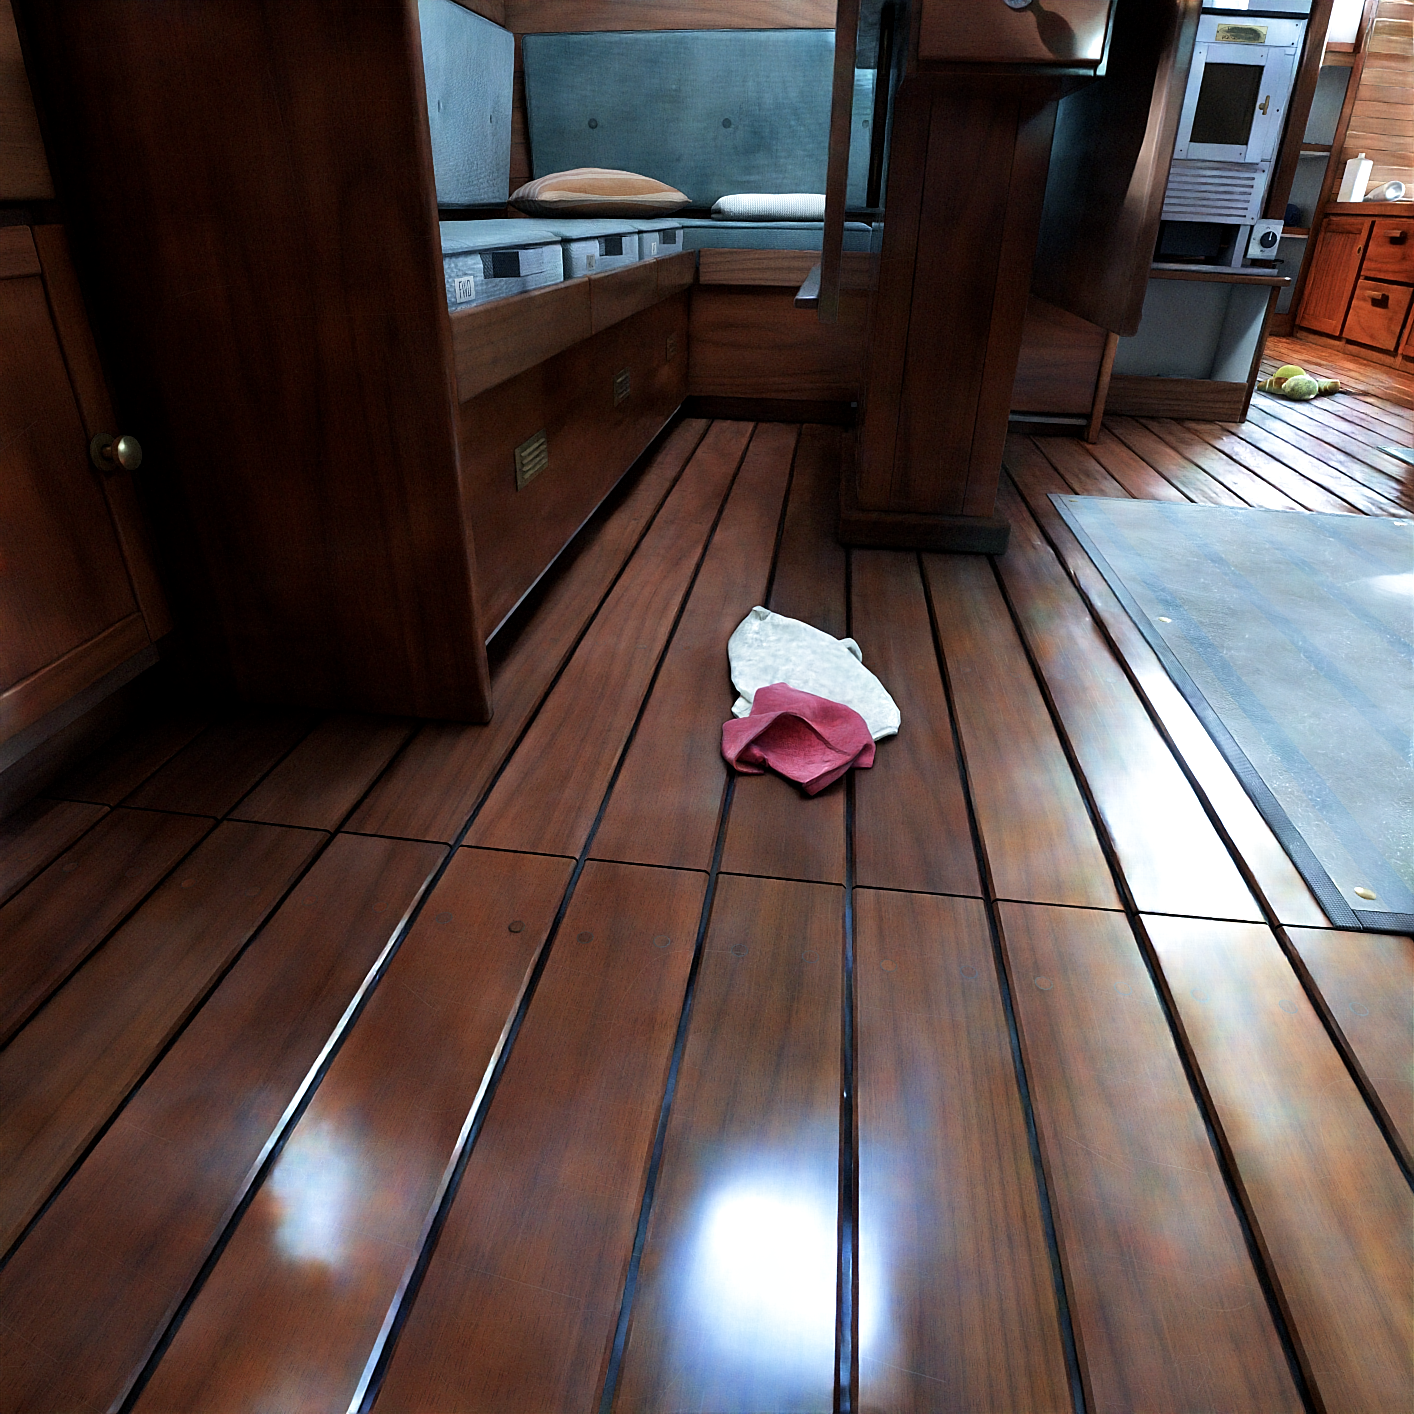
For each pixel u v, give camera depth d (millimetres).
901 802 788
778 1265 439
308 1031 562
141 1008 574
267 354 736
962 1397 386
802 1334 410
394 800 782
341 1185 472
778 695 885
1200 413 2275
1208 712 926
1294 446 2064
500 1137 500
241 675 907
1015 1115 515
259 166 663
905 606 1171
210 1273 428
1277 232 2080
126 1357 391
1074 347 1934
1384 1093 522
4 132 605
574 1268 436
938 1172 483
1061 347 1938
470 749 856
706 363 2067
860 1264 439
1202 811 779
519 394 958
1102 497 1618
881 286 1207
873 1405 383
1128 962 621
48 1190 462
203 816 760
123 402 776
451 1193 476
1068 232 1198
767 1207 466
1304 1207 460
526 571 1034
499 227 1377
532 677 986
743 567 1287
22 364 652
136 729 881
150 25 622
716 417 2171
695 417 2180
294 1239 445
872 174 1237
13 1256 428
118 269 717
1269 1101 519
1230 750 860
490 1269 435
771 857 721
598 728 894
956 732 905
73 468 712
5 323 633
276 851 719
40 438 676
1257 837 746
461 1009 581
